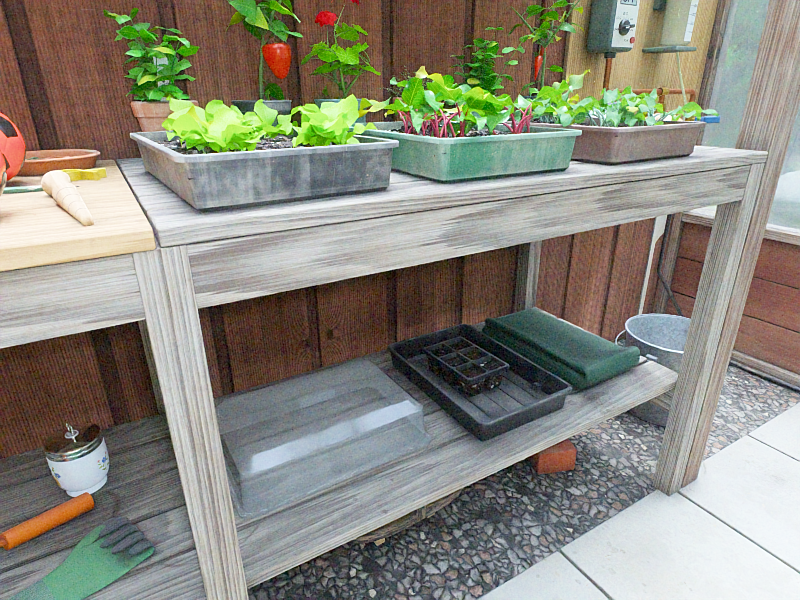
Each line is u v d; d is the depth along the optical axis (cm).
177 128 50.3
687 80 164.4
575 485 124.6
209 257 47.2
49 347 96.1
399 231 57.1
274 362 121.9
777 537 109.5
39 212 49.2
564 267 165.8
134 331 103.1
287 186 51.6
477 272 146.6
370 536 99.8
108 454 91.9
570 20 132.9
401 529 102.9
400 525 102.3
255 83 99.6
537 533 111.4
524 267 147.4
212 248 47.0
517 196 64.2
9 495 82.5
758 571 101.8
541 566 103.3
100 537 74.5
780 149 94.3
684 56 159.8
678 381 112.2
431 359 114.5
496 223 64.2
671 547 107.3
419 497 81.3
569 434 97.6
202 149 53.6
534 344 117.9
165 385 48.8
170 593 66.1
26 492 83.1
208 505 55.6
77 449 78.3
